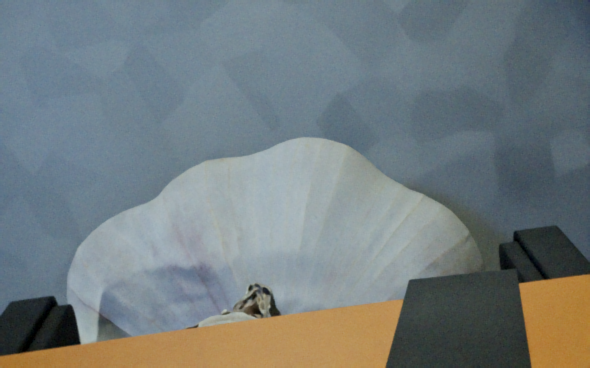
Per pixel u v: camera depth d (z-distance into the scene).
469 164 0.220
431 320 0.093
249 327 0.105
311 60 0.221
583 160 0.221
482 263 0.189
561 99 0.221
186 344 0.103
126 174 0.219
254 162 0.187
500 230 0.220
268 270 0.176
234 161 0.189
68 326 0.174
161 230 0.183
